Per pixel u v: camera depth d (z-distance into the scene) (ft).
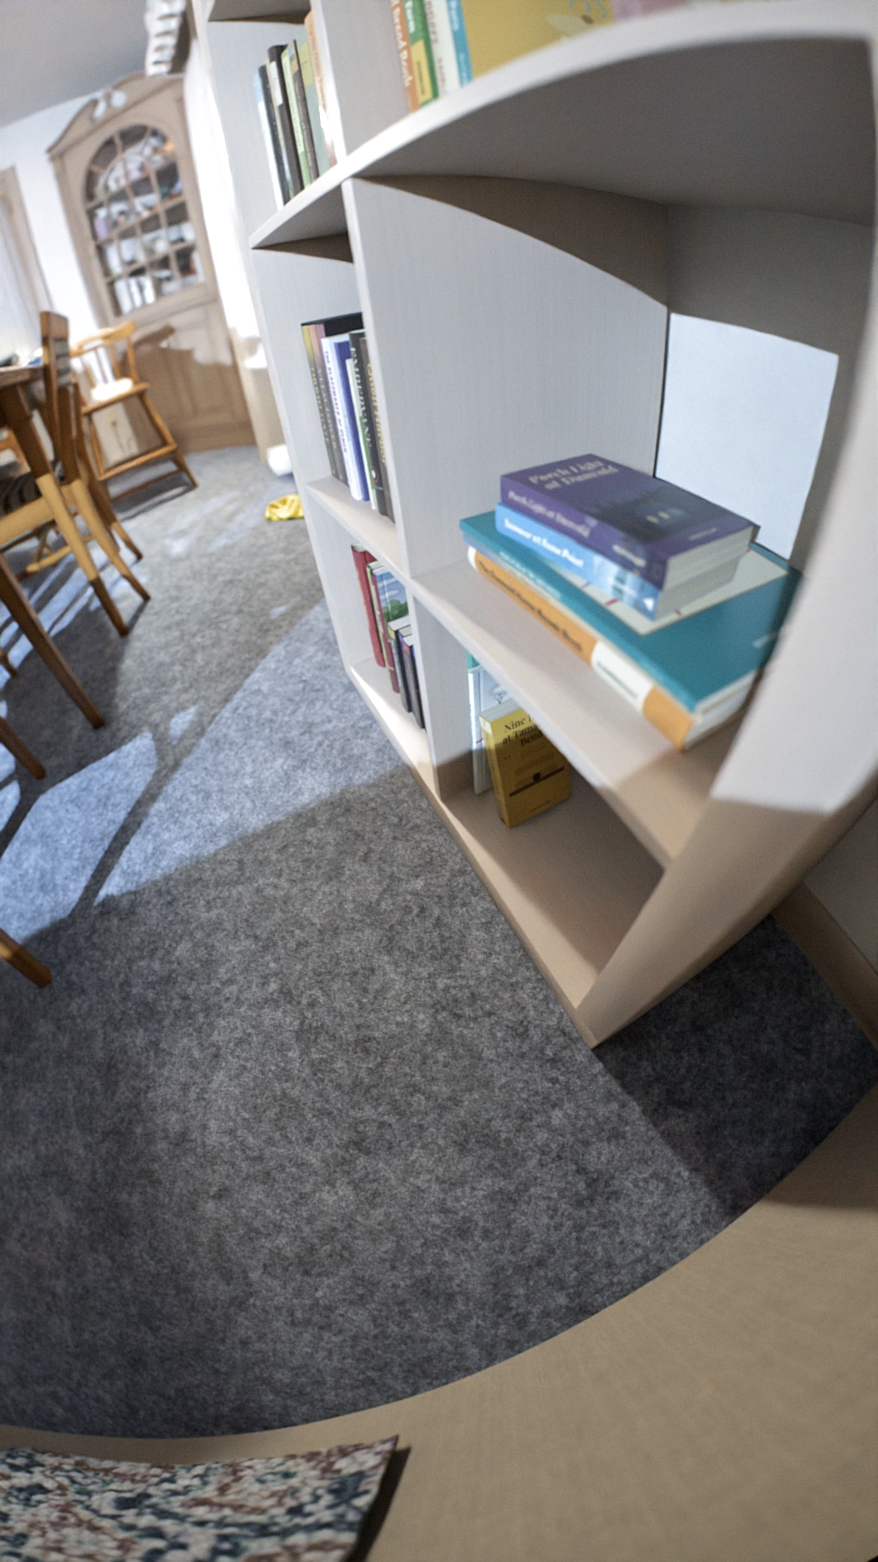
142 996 2.115
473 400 1.229
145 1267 1.296
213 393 7.176
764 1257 0.710
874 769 0.478
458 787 2.461
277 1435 0.638
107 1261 1.291
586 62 0.210
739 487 1.412
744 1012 1.773
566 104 0.329
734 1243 0.881
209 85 0.803
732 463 1.387
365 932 2.251
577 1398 0.523
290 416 2.019
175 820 2.773
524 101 0.332
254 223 1.331
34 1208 1.404
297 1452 0.530
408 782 2.766
